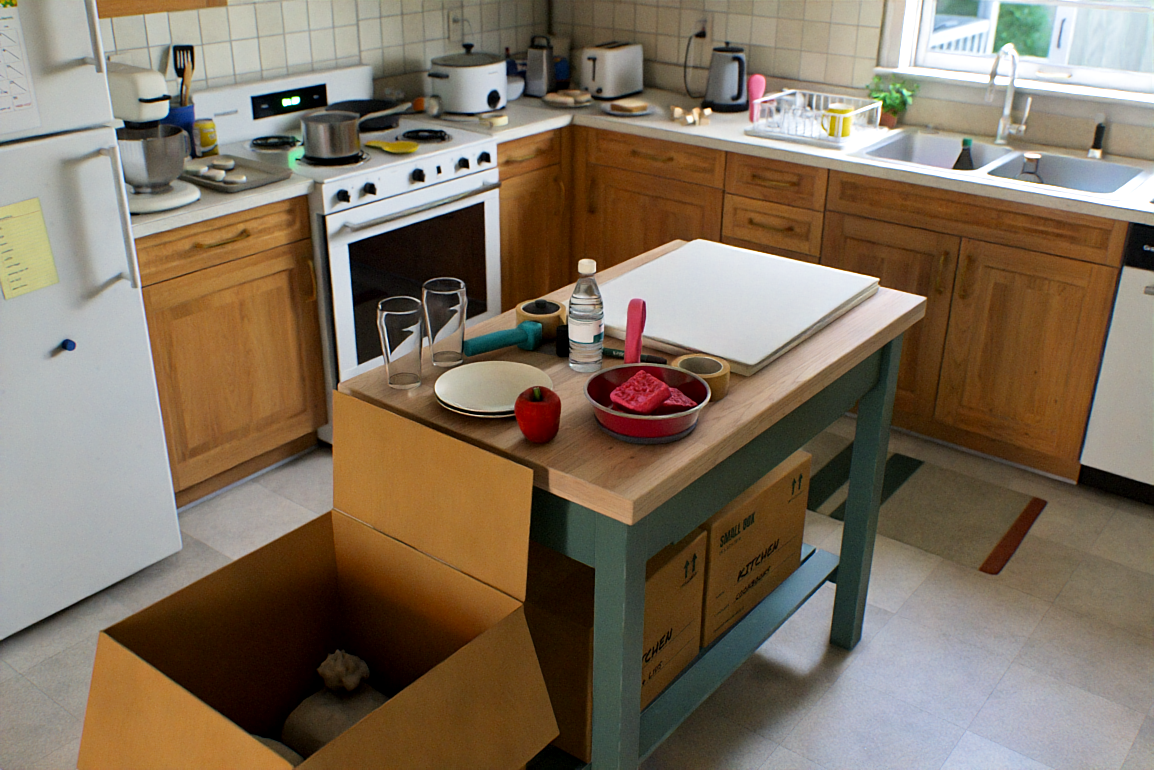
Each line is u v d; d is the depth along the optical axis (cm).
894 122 397.4
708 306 231.9
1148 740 251.9
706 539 234.6
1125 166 352.8
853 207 364.2
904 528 329.9
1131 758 246.8
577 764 213.7
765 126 385.1
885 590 302.8
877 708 260.6
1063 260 328.7
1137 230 312.4
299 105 387.9
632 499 167.5
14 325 255.3
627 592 179.7
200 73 362.1
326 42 397.9
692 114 402.4
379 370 208.4
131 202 294.1
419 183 360.0
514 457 180.1
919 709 260.5
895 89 399.1
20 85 242.1
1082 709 261.0
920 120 400.9
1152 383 323.6
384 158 352.6
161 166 293.6
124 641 176.6
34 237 253.4
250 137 375.8
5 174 244.7
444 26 440.4
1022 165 368.1
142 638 179.2
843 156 360.3
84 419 275.4
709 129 394.5
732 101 419.0
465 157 373.6
